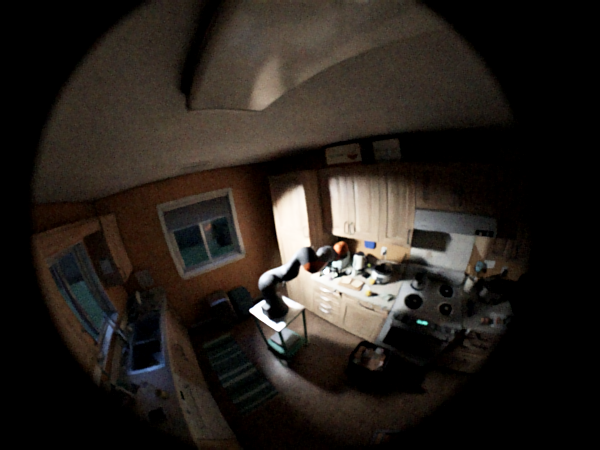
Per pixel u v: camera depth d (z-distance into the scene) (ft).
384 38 0.302
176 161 3.216
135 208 4.252
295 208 5.638
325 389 2.524
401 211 3.395
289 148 5.041
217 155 4.010
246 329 6.058
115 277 2.719
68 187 0.866
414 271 3.793
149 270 4.647
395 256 4.622
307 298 6.501
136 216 4.299
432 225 2.414
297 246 6.111
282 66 0.694
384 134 3.274
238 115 1.796
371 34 0.306
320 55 0.574
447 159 2.425
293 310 4.047
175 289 5.417
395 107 1.529
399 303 3.068
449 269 2.727
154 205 4.835
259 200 8.111
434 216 2.410
